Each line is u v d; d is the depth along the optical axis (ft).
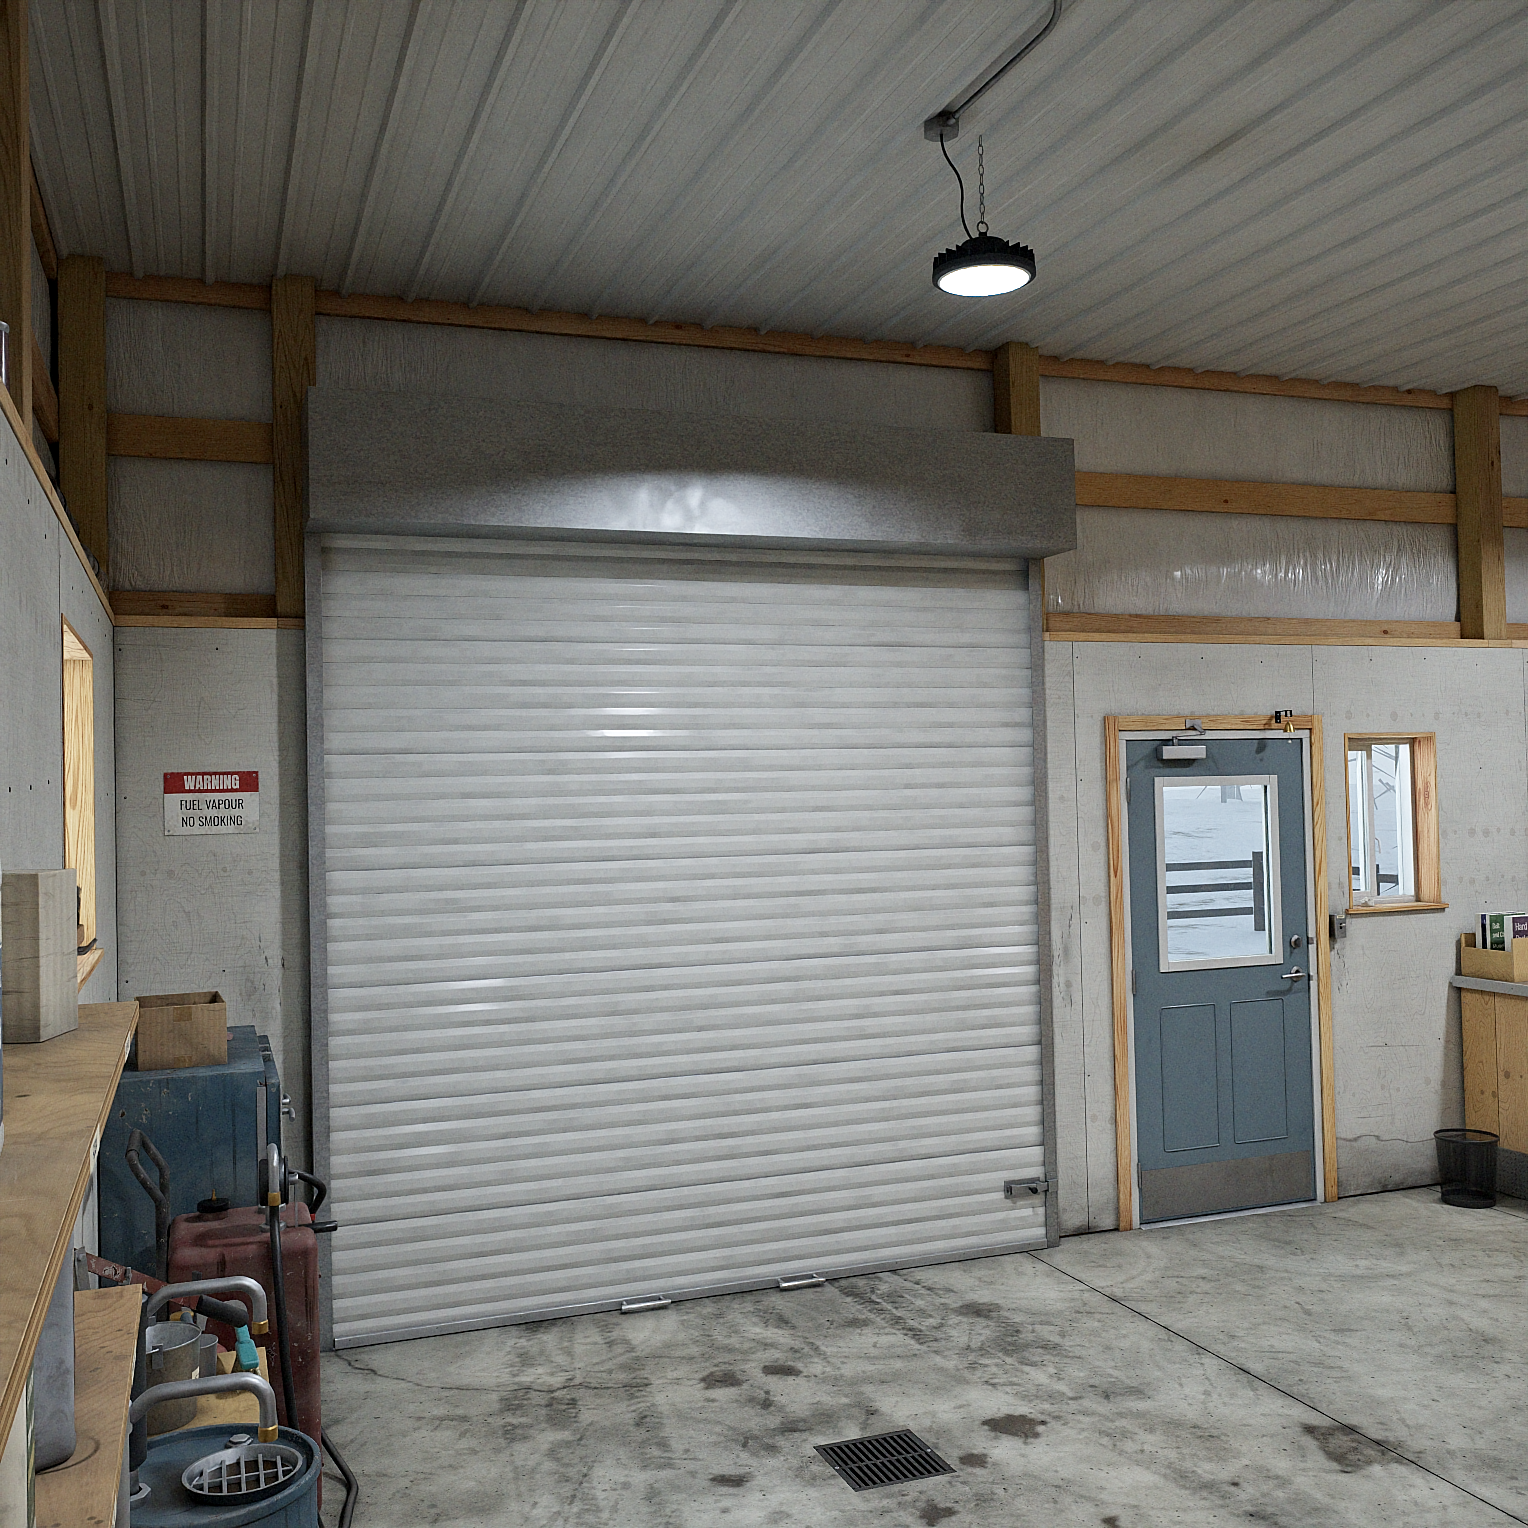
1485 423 23.254
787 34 12.018
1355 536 23.015
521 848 17.707
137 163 14.154
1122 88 13.080
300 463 17.185
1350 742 22.583
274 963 16.854
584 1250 17.693
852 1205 18.877
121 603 16.916
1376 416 23.175
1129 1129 20.520
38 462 8.891
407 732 17.345
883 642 19.469
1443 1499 12.649
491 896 17.537
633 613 18.326
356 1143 16.873
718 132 13.771
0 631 7.250
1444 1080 22.486
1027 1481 13.147
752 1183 18.439
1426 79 12.905
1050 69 12.704
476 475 16.603
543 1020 17.687
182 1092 13.237
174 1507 7.369
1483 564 23.150
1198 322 19.775
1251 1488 12.923
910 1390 15.196
